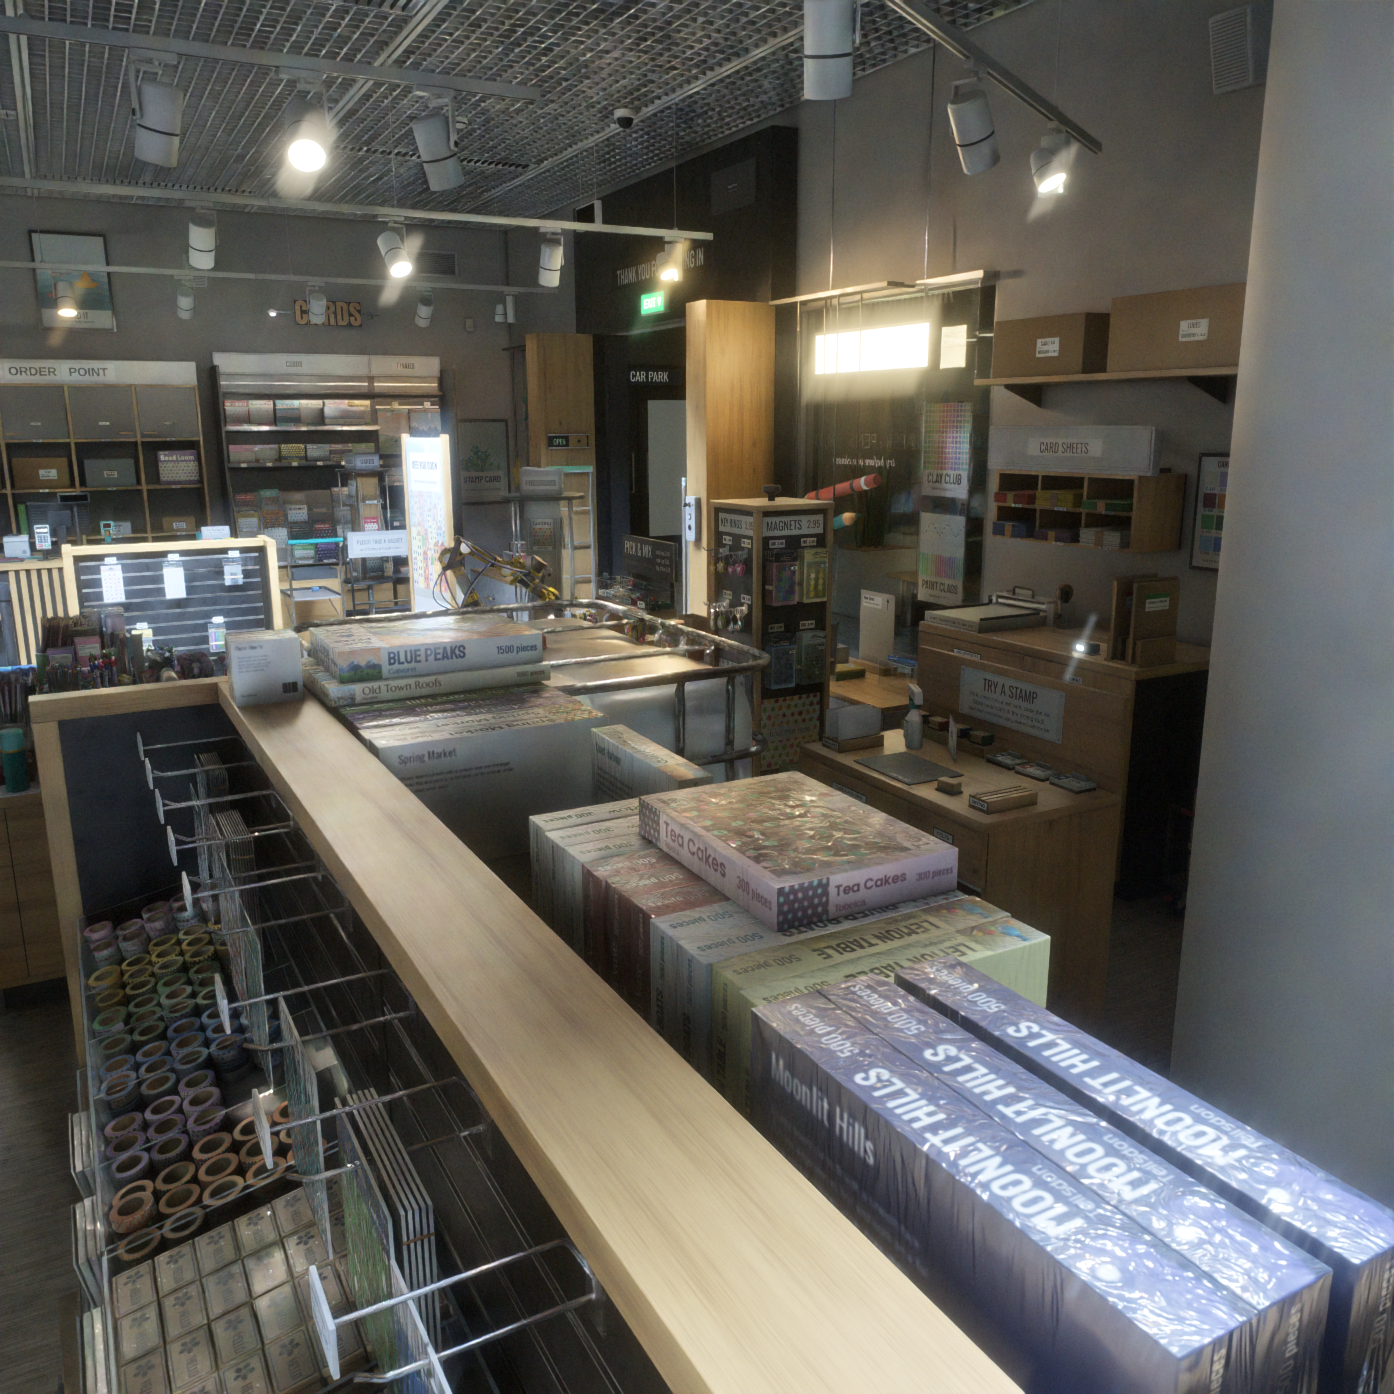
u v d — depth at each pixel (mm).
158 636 6698
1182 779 4370
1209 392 4300
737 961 902
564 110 6701
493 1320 953
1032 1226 552
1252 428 1872
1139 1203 567
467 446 10939
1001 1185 581
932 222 5659
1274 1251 534
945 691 3422
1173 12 4366
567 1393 807
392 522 10424
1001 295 5308
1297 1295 511
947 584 5791
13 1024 3519
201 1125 1339
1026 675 3120
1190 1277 518
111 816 1885
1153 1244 539
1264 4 3885
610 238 8432
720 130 7117
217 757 1871
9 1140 2947
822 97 2659
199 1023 1530
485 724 1634
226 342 9803
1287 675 1842
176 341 9624
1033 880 2807
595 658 3090
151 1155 1304
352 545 8665
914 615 6048
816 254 6526
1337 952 1860
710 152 7079
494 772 1608
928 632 5122
